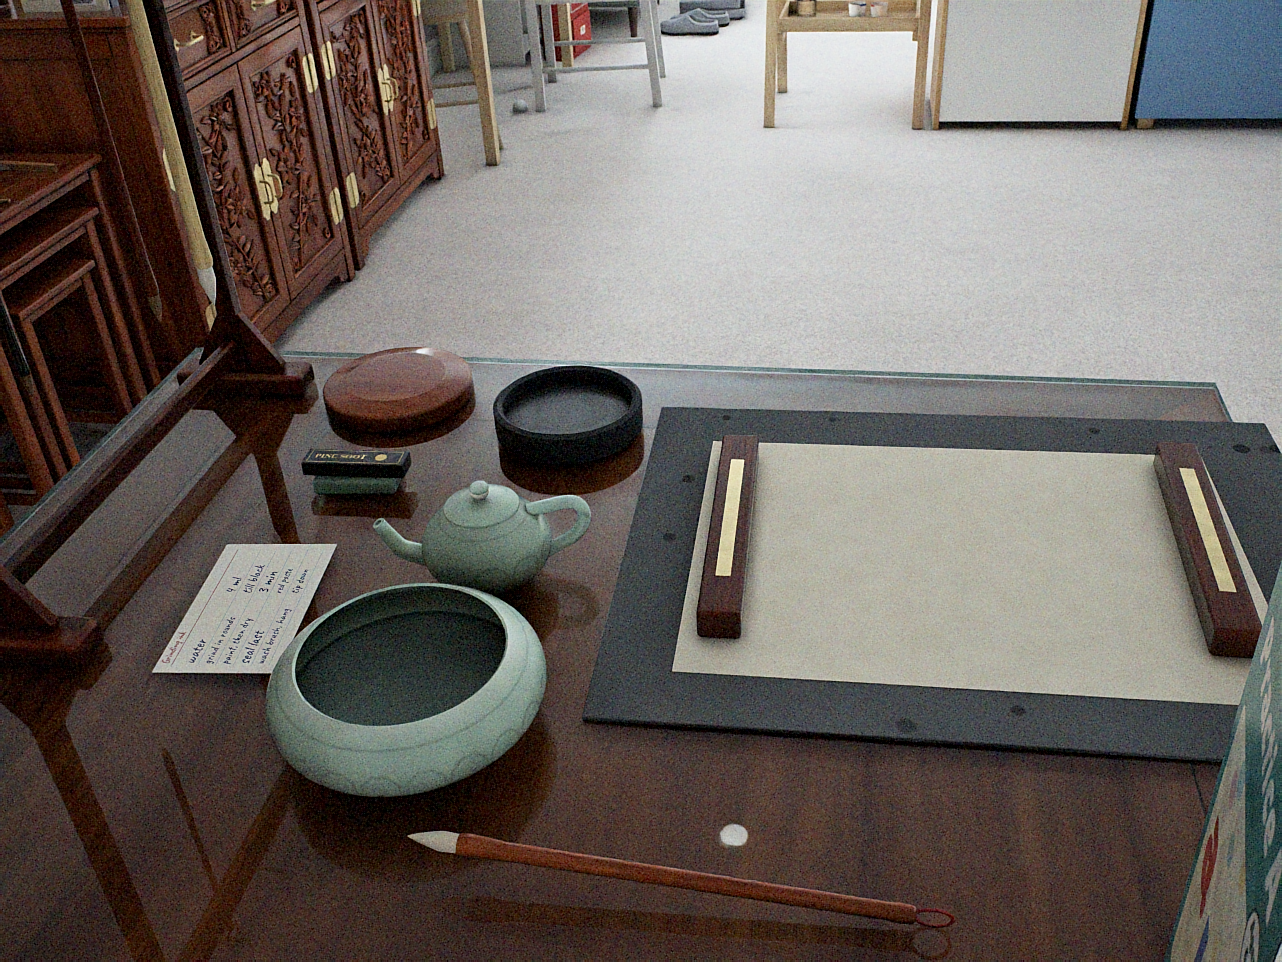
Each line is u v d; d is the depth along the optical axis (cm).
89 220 228.0
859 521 80.0
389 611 70.7
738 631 70.3
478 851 56.0
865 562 76.3
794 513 81.1
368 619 70.3
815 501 82.2
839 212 351.3
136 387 246.5
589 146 414.0
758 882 54.6
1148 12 384.2
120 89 230.1
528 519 74.6
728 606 70.2
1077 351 273.2
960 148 392.7
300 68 291.7
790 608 72.9
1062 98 397.3
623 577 76.3
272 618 75.0
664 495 83.8
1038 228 333.8
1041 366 268.2
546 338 292.5
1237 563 71.1
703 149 405.1
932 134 406.0
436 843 56.3
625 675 68.7
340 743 58.9
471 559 72.5
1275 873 31.8
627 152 406.5
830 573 75.5
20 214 209.3
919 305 297.1
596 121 437.6
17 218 208.6
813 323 291.8
